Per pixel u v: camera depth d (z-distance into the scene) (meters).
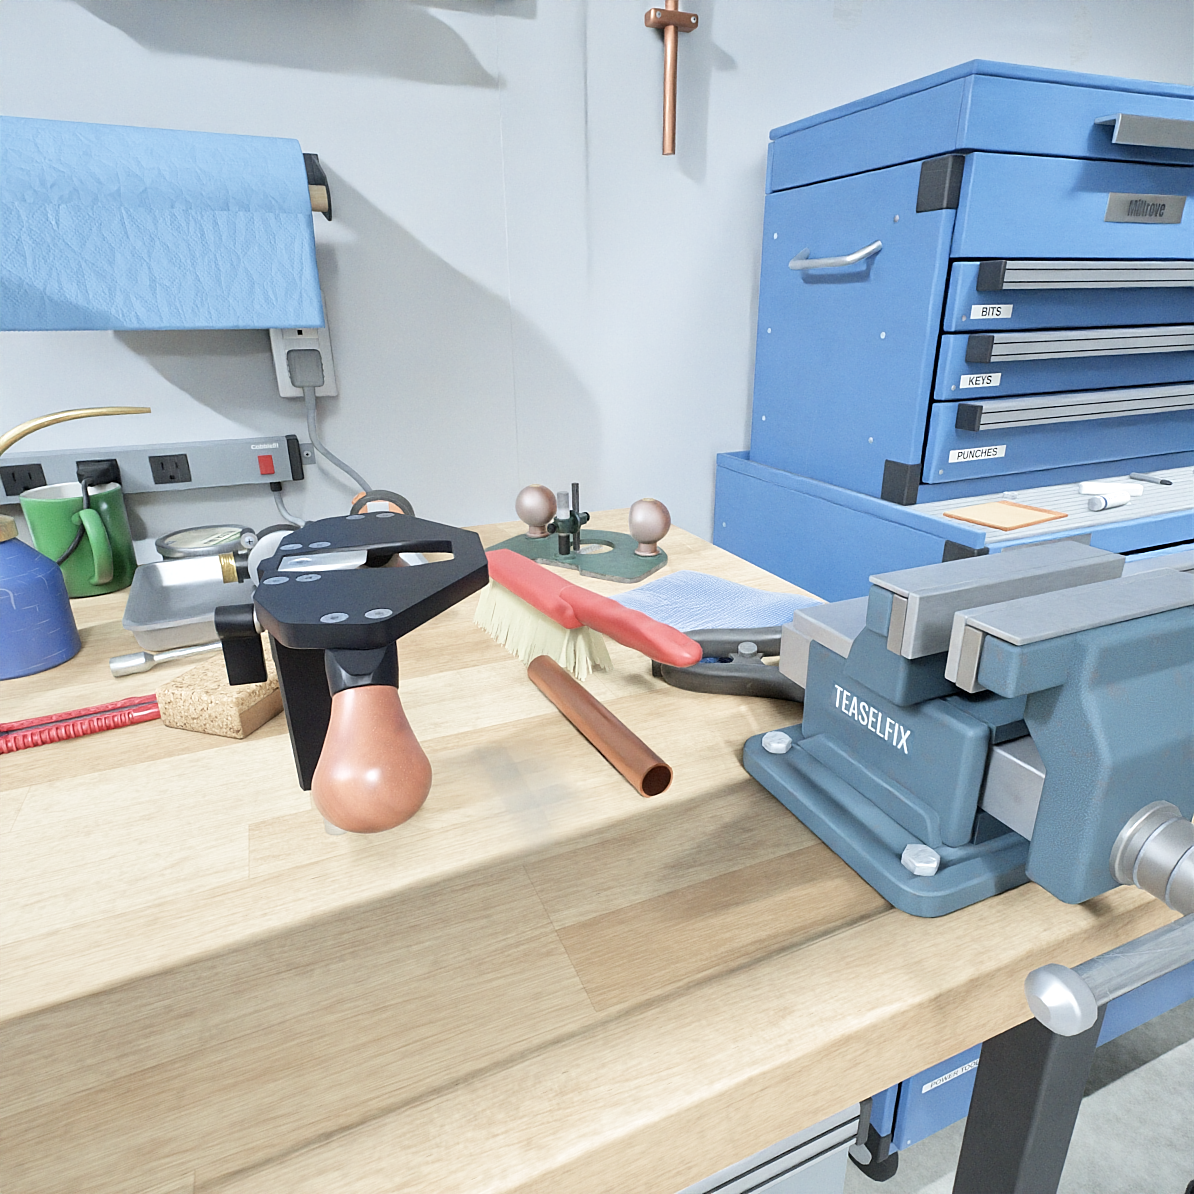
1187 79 1.223
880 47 1.002
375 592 0.315
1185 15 1.181
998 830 0.371
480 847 0.390
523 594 0.583
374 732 0.273
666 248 0.972
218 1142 0.255
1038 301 0.792
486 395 0.940
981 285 0.748
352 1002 0.305
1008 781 0.345
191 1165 0.249
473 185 0.861
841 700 0.417
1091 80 0.733
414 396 0.906
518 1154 0.250
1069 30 1.108
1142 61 1.177
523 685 0.556
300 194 0.680
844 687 0.413
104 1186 0.244
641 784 0.422
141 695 0.548
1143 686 0.300
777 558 0.976
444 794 0.432
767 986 0.310
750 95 0.953
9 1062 0.284
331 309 0.843
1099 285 0.783
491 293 0.904
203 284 0.673
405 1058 0.282
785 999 0.304
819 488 0.881
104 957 0.328
